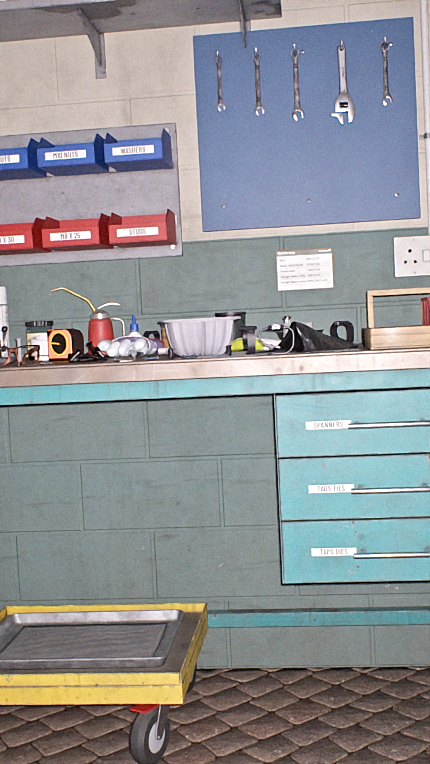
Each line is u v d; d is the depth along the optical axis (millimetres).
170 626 2360
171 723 2254
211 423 2553
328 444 1863
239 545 2568
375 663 2550
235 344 2233
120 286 2555
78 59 2526
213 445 2557
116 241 2351
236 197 2475
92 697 2004
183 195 2520
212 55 2457
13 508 2631
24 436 2613
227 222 2482
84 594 2625
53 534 2625
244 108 2457
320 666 2568
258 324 2521
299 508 1878
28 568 2638
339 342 1953
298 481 1875
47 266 2573
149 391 1900
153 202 2518
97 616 2422
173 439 2568
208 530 2576
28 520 2628
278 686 2451
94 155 2343
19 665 2102
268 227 2472
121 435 2583
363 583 2538
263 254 2508
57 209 2547
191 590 2591
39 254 2561
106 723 2273
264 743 2121
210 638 2594
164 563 2594
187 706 2351
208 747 2119
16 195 2557
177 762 2050
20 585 2643
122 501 2595
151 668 2080
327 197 2449
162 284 2542
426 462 1845
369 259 2478
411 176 2423
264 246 2506
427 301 2327
